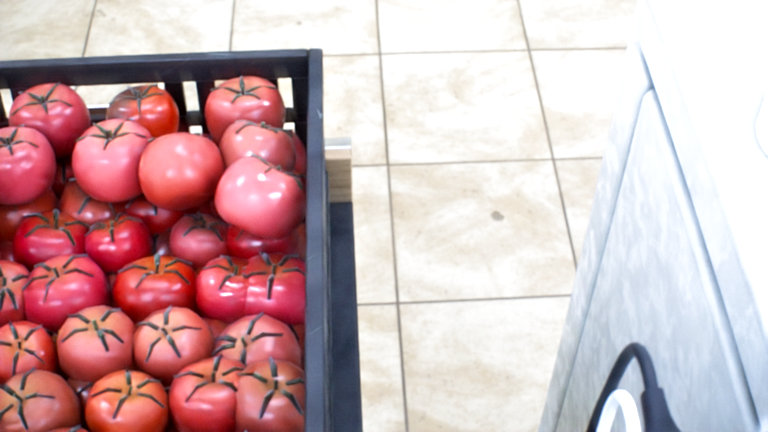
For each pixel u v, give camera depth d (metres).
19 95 0.839
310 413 0.566
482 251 1.752
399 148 1.912
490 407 1.549
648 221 0.839
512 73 2.056
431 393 1.565
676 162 0.782
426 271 1.722
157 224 0.811
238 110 0.823
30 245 0.773
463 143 1.923
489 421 1.533
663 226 0.798
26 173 0.774
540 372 1.592
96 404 0.649
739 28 0.781
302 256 0.827
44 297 0.725
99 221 0.804
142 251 0.783
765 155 0.690
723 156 0.690
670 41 0.779
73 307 0.730
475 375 1.587
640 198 0.860
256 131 0.785
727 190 0.675
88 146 0.778
